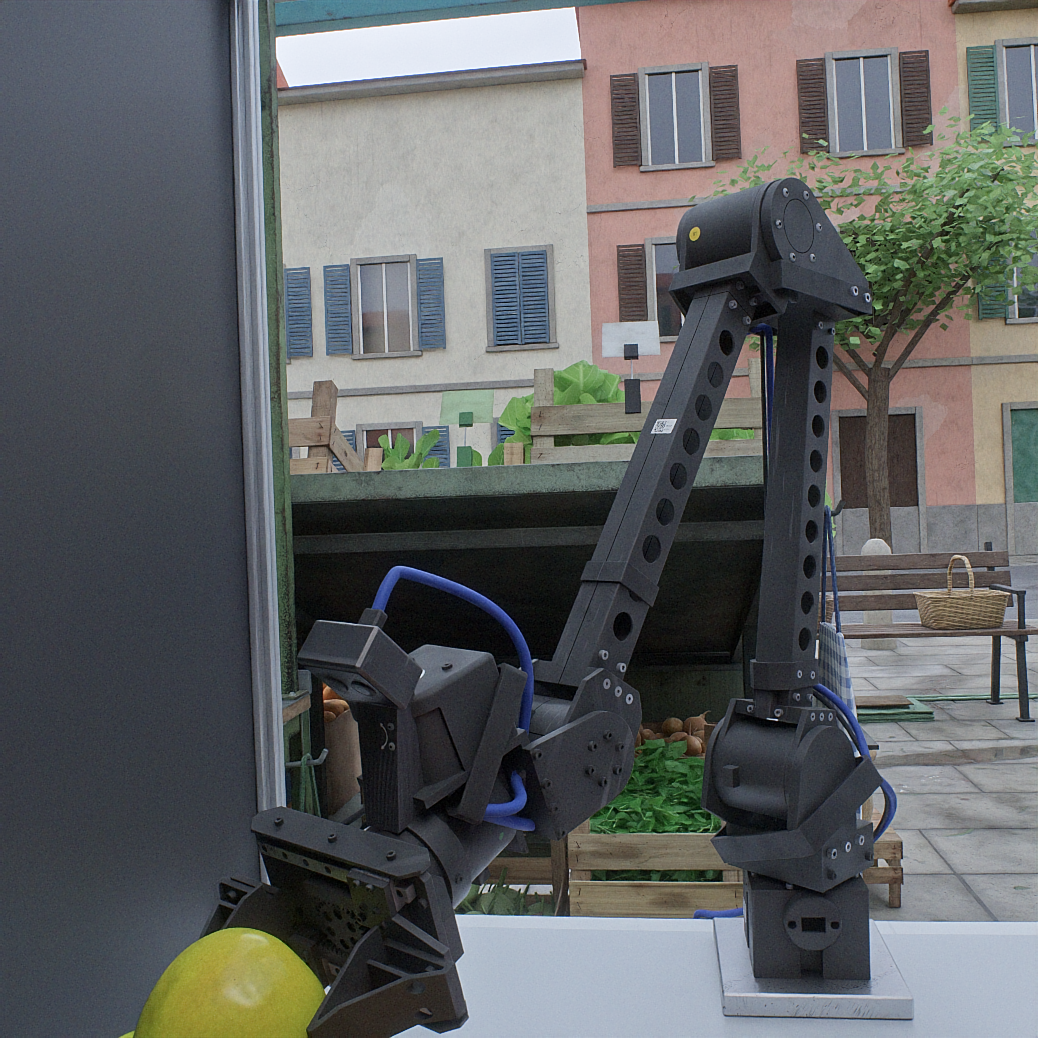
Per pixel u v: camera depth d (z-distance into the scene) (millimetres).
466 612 2177
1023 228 14207
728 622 2238
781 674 716
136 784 674
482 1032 687
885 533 15558
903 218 14640
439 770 494
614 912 1639
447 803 499
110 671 648
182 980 395
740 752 720
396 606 2135
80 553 619
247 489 870
